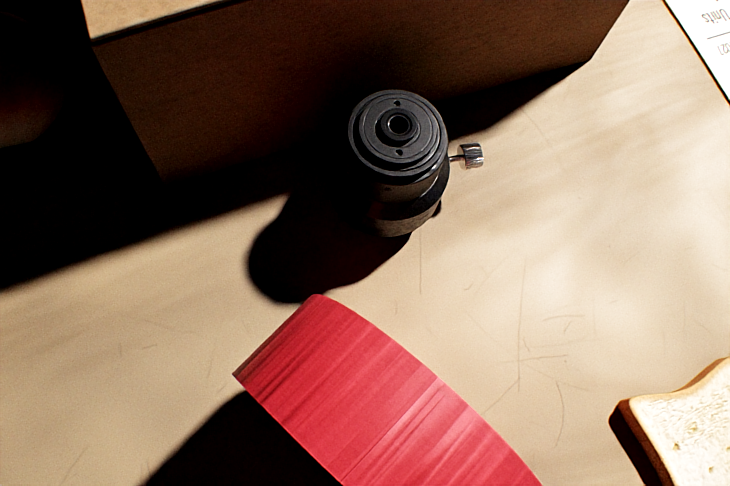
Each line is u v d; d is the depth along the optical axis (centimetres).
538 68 41.5
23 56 32.9
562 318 37.2
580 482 34.3
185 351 35.1
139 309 35.6
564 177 40.1
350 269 37.3
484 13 32.9
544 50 39.4
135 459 33.0
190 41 26.5
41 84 33.9
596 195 39.9
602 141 41.2
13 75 32.4
